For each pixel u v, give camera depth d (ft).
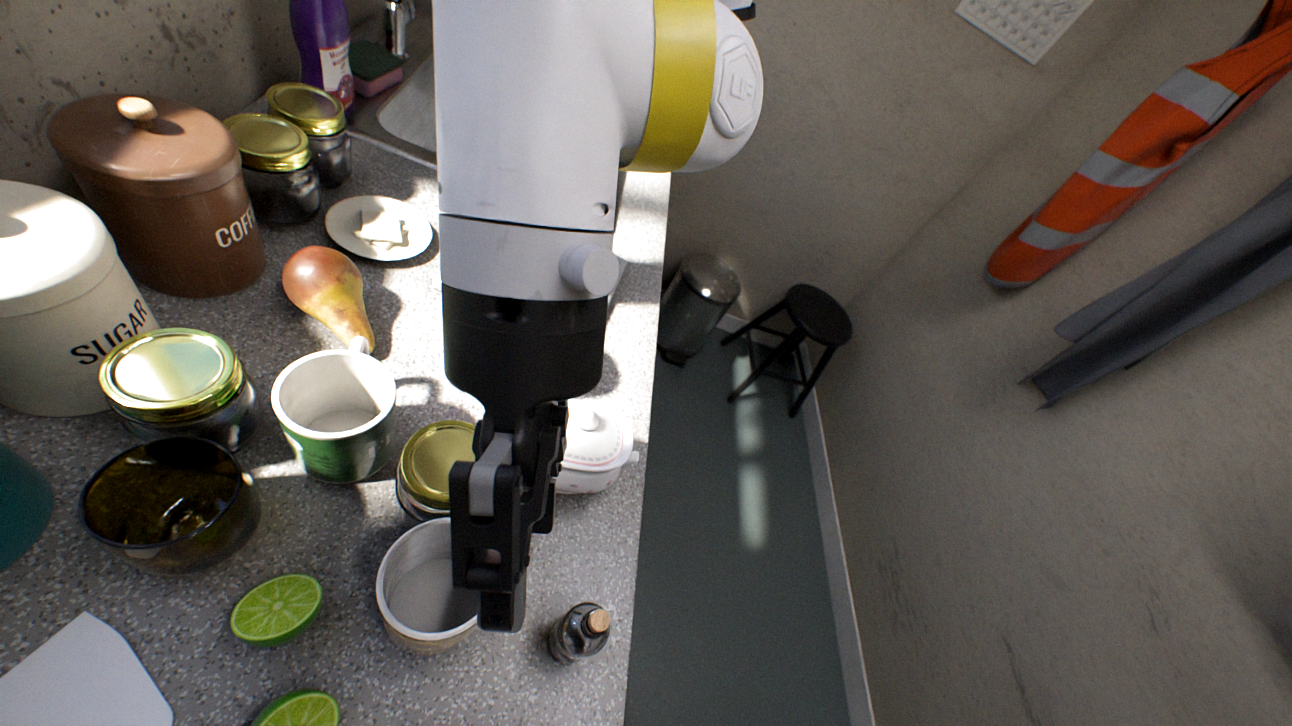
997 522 3.938
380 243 1.910
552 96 0.556
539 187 0.584
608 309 2.270
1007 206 4.728
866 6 4.137
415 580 1.333
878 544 5.012
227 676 1.101
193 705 1.056
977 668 3.758
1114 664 3.013
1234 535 2.697
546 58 0.541
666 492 5.278
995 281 4.217
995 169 4.997
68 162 1.174
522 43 0.531
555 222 0.605
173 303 1.503
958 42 4.302
